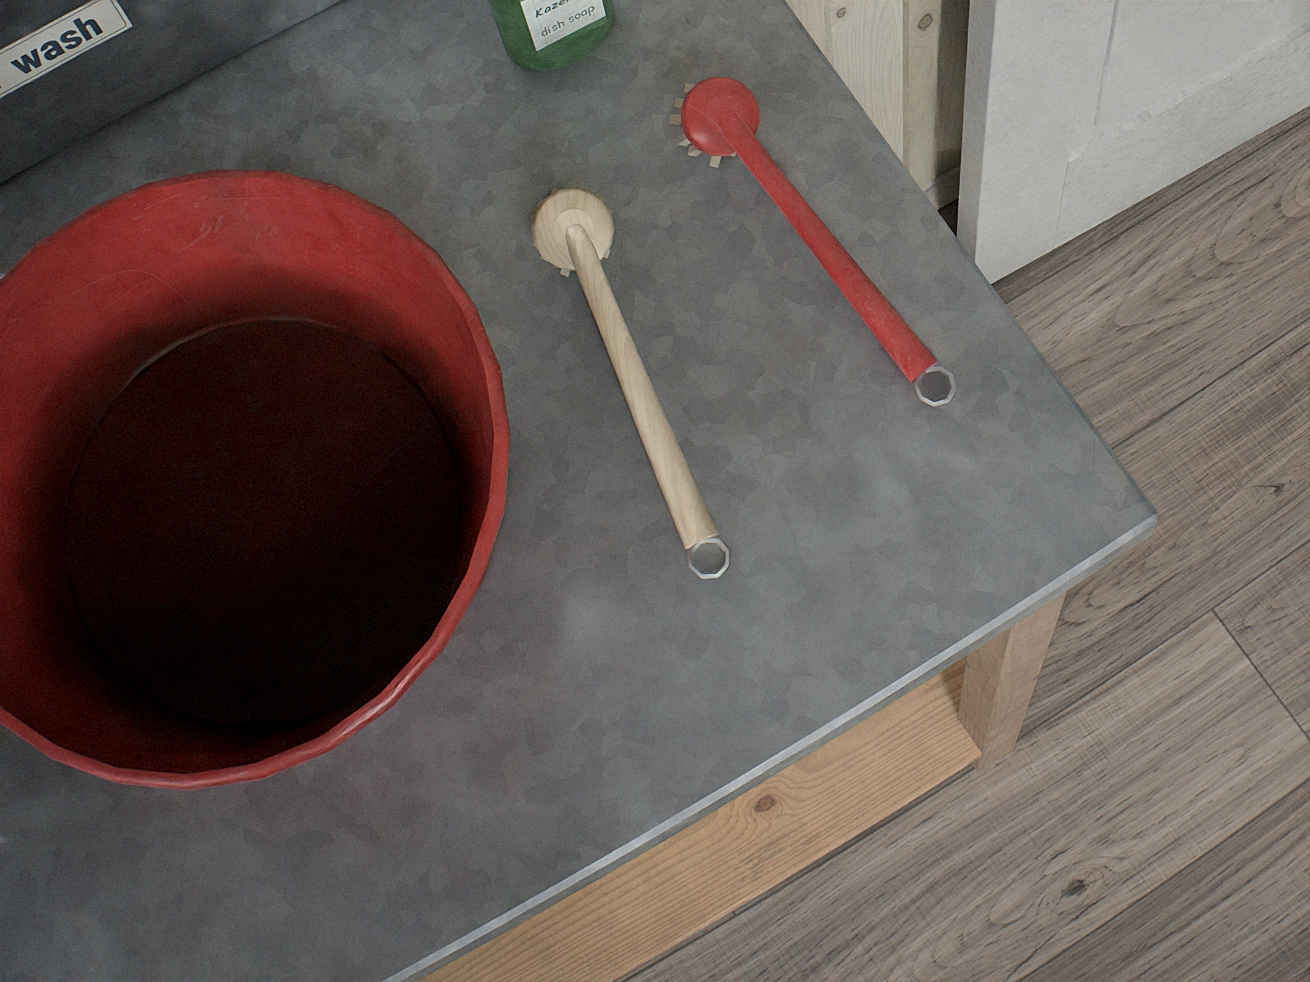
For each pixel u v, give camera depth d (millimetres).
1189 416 1906
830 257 1013
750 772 884
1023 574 949
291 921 820
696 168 1075
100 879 821
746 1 1142
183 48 1063
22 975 788
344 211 920
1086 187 1901
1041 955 1592
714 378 1002
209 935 811
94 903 813
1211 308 1976
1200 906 1623
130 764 755
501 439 848
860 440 987
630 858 876
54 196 1040
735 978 1566
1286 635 1777
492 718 889
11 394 888
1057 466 983
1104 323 1961
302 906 825
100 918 809
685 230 1052
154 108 1078
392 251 920
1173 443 1888
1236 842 1659
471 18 1126
